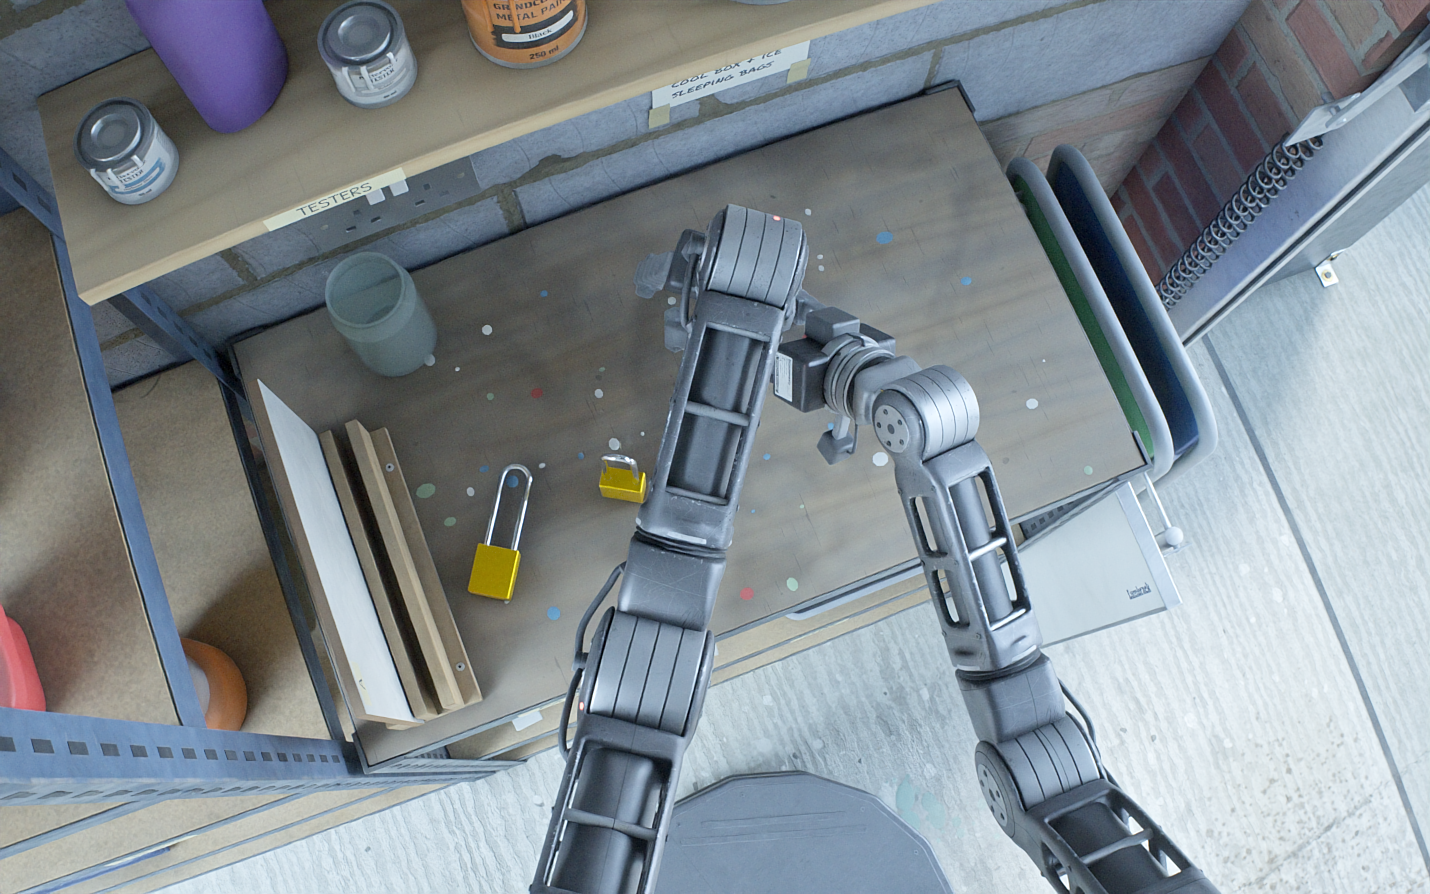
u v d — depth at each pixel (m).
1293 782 1.957
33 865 1.080
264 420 0.934
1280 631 2.009
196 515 1.147
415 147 0.720
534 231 1.201
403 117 0.724
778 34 0.733
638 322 1.180
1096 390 1.163
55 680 0.757
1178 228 1.650
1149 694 1.992
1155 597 1.251
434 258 1.203
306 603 1.512
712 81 1.067
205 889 1.941
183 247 0.709
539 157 1.091
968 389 0.933
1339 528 2.044
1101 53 1.291
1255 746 1.971
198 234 0.710
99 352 0.844
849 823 1.705
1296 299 2.132
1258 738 1.973
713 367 0.856
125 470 0.817
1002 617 0.955
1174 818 1.949
